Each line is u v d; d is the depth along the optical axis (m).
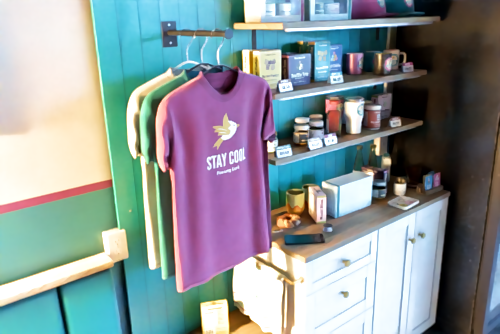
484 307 2.434
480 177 2.306
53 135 1.542
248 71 1.877
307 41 2.039
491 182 2.280
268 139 1.685
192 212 1.531
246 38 1.909
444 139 2.414
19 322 1.512
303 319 1.873
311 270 1.828
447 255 2.541
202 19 1.763
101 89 1.588
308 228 2.024
